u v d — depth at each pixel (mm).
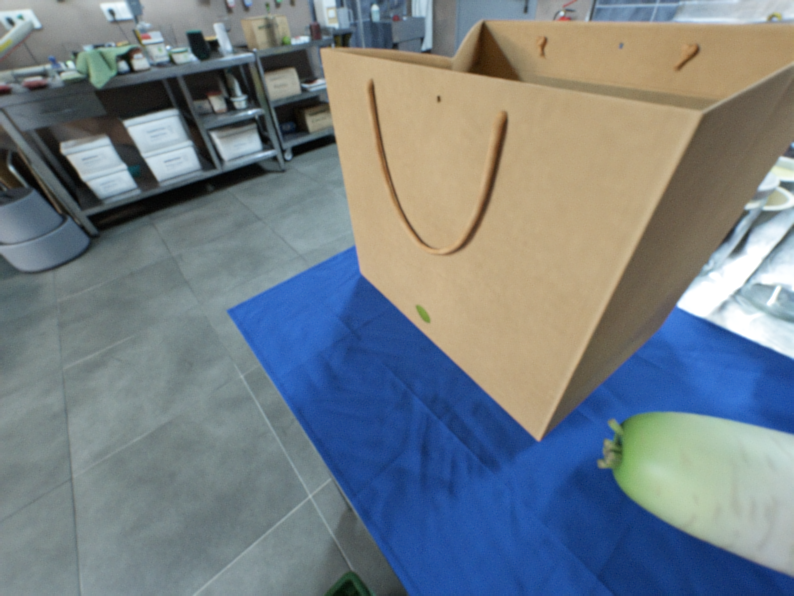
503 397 330
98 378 1490
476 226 254
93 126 2617
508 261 242
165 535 1036
